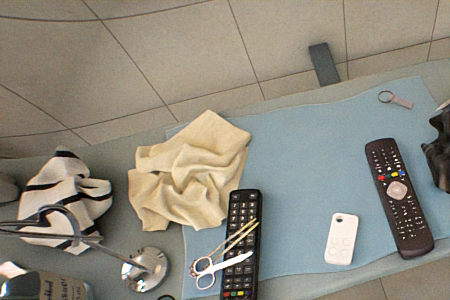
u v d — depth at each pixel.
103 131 0.760
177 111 0.778
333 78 0.697
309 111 0.618
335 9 0.677
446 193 0.558
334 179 0.567
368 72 0.848
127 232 0.535
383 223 0.538
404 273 1.423
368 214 0.544
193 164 0.539
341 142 0.594
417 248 0.499
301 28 0.692
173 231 0.535
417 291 1.395
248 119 0.612
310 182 0.566
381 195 0.531
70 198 0.492
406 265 0.519
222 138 0.595
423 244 0.501
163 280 0.502
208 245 0.525
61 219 0.495
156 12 0.580
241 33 0.662
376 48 0.792
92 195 0.510
